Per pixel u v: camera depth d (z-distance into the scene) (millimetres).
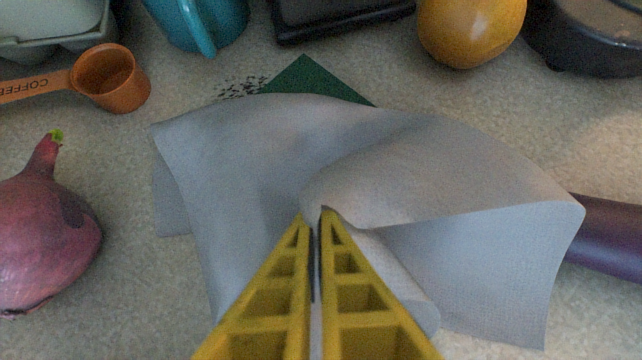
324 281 75
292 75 233
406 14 266
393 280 121
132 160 241
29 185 174
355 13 260
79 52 260
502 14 206
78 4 228
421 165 129
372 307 76
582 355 188
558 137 237
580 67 238
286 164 178
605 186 223
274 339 64
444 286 200
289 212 166
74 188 235
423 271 203
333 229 99
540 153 233
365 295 76
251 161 175
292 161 181
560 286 202
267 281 76
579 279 203
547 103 247
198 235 204
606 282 202
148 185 234
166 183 232
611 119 240
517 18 212
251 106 194
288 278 77
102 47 245
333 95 226
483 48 220
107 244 220
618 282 201
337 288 75
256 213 161
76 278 192
